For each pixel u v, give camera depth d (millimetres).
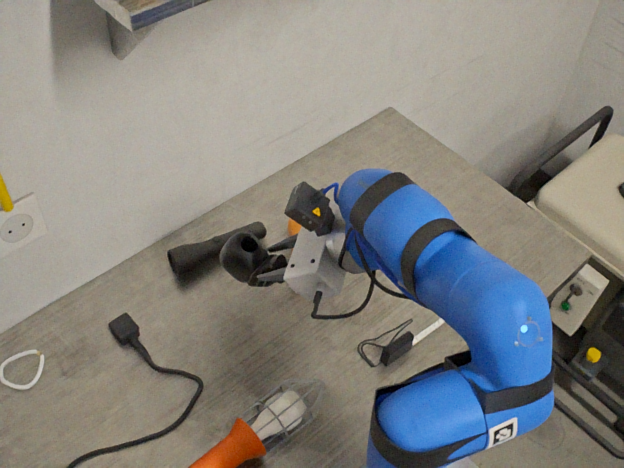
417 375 655
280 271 871
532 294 569
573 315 1795
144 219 1127
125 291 1107
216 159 1162
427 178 1317
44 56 800
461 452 577
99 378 1002
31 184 910
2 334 1038
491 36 1586
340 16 1151
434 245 652
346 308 1113
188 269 1114
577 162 1787
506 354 567
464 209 1270
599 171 1765
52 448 925
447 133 1751
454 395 581
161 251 1165
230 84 1069
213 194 1218
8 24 738
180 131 1056
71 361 1017
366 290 1138
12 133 836
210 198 1220
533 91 1997
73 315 1070
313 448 954
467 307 584
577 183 1730
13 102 809
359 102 1365
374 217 681
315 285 818
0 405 960
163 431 948
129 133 982
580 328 2124
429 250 652
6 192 867
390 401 593
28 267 1002
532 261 1199
